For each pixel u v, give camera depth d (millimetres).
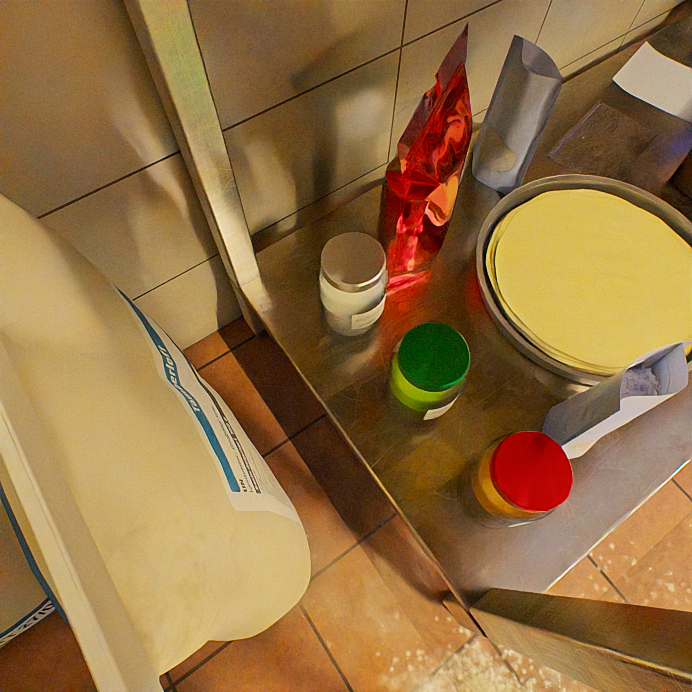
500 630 464
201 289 785
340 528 768
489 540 577
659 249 723
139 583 215
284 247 748
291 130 638
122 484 242
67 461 228
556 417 601
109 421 263
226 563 294
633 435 631
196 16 458
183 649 229
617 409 441
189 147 480
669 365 485
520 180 759
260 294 713
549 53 861
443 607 724
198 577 252
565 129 858
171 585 229
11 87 412
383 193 582
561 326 667
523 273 702
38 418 234
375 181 844
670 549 760
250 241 650
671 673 214
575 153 835
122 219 586
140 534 231
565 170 818
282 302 708
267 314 700
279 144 644
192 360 885
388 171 536
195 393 424
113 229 590
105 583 196
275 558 414
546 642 353
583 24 855
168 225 637
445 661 696
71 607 175
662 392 489
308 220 815
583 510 592
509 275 701
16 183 477
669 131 858
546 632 344
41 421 234
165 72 408
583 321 671
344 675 687
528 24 763
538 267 707
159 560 232
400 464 613
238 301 806
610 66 928
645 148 841
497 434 630
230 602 289
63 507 202
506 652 701
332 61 592
